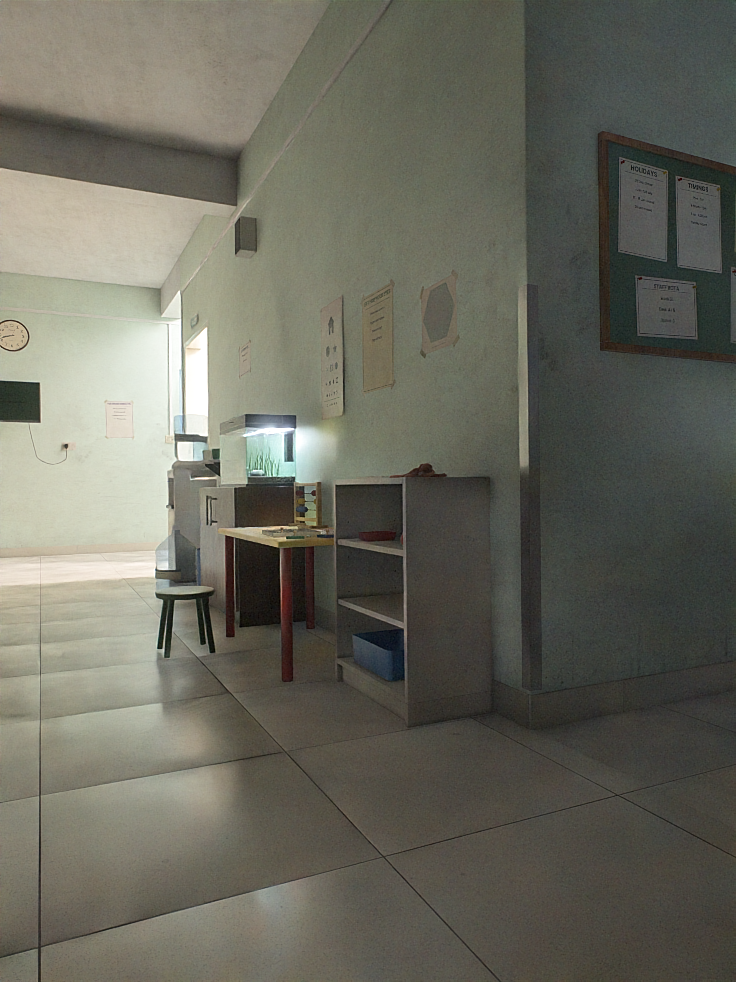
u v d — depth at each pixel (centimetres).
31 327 756.9
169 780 171.0
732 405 241.2
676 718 212.1
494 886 124.2
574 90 211.5
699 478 234.3
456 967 103.4
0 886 125.9
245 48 371.3
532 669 204.5
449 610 212.4
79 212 588.3
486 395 222.9
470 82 229.1
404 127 270.5
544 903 119.0
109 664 285.2
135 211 587.5
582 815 150.6
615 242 216.6
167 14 344.0
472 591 215.9
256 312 457.1
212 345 574.1
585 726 205.9
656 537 225.9
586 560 213.4
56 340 767.4
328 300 343.4
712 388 237.0
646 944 108.2
